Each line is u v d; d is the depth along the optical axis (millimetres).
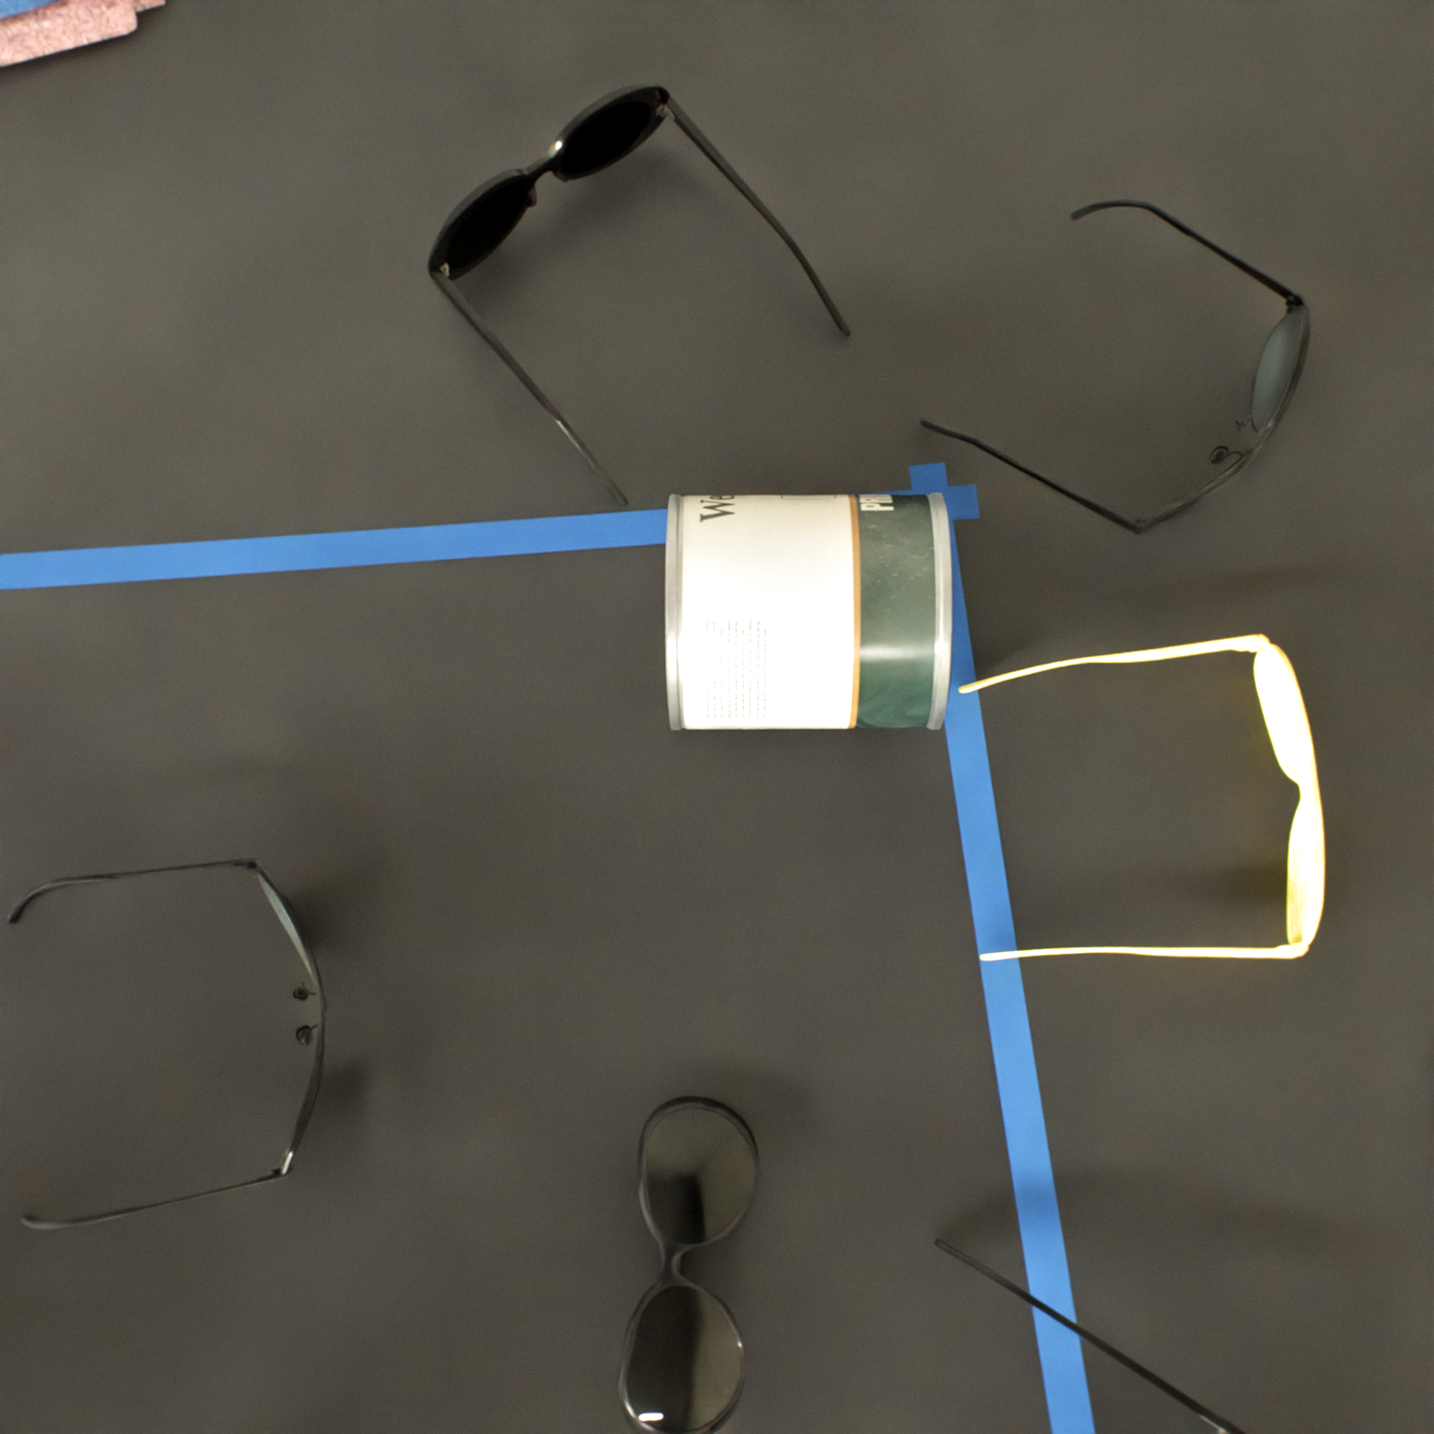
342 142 1020
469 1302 874
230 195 1013
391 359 989
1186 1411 860
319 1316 874
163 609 957
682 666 851
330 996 909
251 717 943
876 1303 872
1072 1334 868
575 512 968
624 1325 871
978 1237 879
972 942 912
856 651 847
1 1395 868
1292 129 1015
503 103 1024
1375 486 966
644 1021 904
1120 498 966
